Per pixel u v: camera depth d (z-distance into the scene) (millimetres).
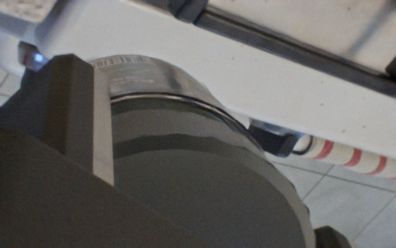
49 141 94
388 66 470
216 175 114
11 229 53
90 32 387
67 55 124
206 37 418
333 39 476
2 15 430
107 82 125
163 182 114
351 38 481
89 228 59
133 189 113
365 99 501
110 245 59
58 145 93
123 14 388
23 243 52
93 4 377
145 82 155
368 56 498
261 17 443
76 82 114
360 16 472
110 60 192
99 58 200
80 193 62
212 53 426
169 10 374
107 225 61
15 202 55
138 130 117
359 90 493
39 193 58
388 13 480
